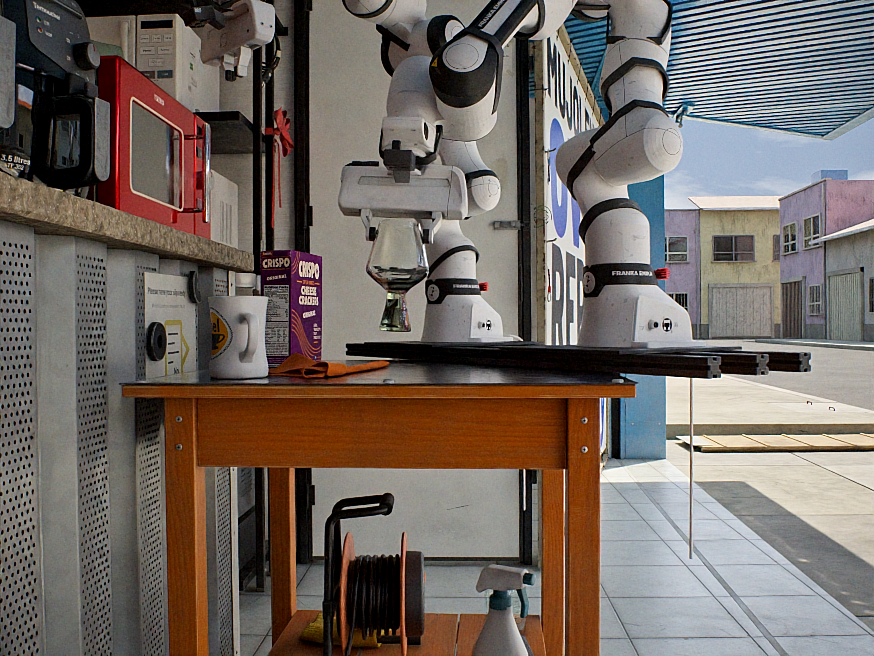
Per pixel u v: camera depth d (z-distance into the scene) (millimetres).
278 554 1697
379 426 1139
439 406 1133
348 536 1414
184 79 2415
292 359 1347
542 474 1658
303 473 2785
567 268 3248
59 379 1016
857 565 2673
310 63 2784
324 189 2783
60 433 1017
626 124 1322
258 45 1416
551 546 1656
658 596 2416
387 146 1261
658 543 3003
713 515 3421
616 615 2264
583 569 1107
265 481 2832
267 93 2642
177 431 1148
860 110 4141
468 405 1130
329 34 2781
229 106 2835
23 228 904
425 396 1072
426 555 2772
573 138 1436
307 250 2783
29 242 917
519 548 2757
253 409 1152
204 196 1624
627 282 1345
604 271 1355
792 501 3659
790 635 2085
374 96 2775
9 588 865
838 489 3898
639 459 4855
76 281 1032
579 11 1471
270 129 2640
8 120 772
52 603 1009
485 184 1733
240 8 1395
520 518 2755
